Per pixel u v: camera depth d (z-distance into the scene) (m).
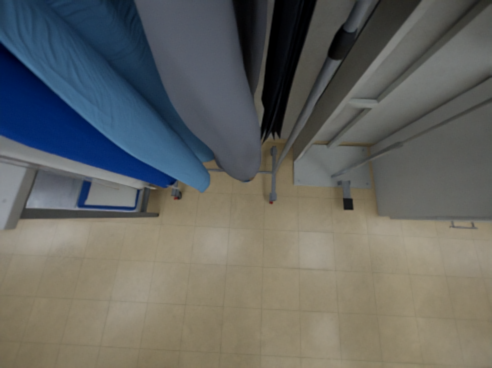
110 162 0.369
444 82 0.810
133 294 1.246
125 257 1.306
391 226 1.365
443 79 0.794
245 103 0.189
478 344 1.177
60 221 1.370
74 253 1.313
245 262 1.299
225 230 1.355
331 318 1.212
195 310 1.223
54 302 1.233
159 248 1.322
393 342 1.179
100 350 1.165
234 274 1.279
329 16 0.569
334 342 1.178
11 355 1.157
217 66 0.141
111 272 1.281
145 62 0.255
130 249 1.320
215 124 0.206
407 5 0.403
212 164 1.488
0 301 1.234
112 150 0.356
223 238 1.341
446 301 1.239
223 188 1.437
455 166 0.873
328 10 0.553
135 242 1.333
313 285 1.262
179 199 1.374
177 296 1.244
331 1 0.530
